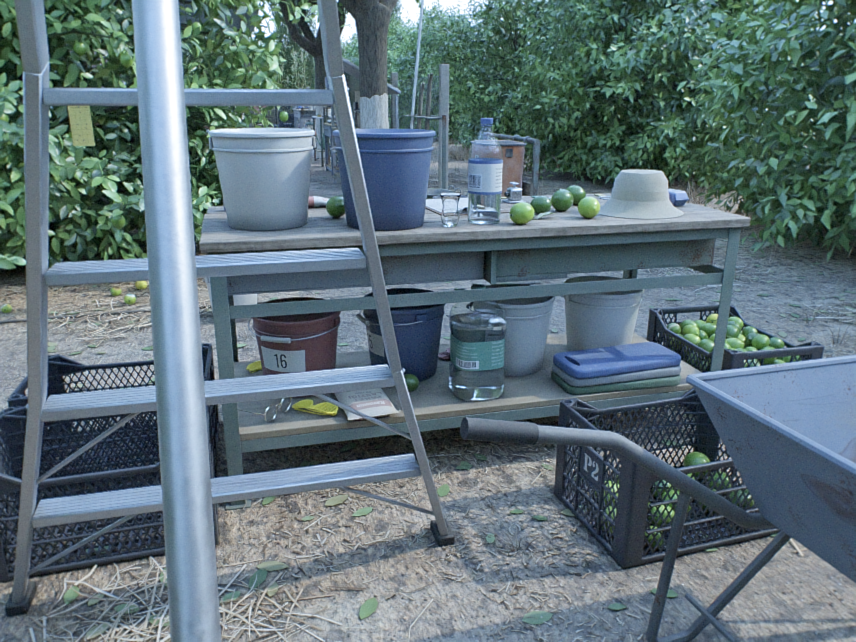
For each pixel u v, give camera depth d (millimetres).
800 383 1402
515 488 2039
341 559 1722
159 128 513
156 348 499
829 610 1556
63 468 2012
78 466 1957
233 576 1659
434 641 1463
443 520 1731
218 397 1318
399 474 1585
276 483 1529
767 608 1563
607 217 2082
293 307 1827
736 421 1258
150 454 2062
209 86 4752
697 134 8232
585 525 1843
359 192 1125
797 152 4939
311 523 1868
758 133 5798
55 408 1251
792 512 1233
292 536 1812
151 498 1468
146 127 514
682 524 1333
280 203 1833
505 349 2258
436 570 1683
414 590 1602
